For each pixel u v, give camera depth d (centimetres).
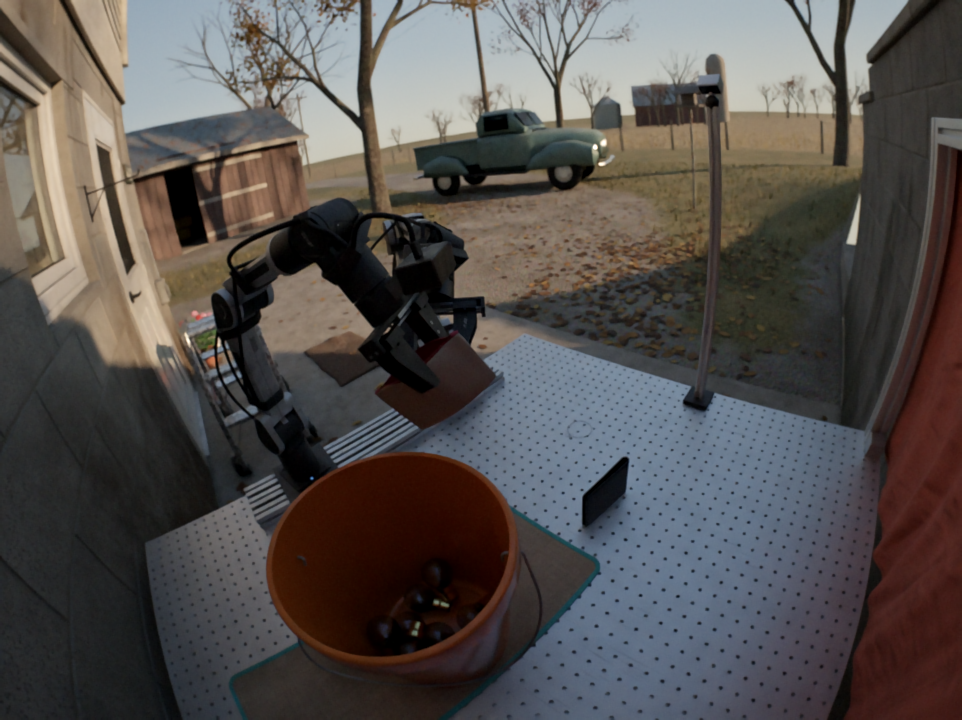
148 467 78.6
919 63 60.5
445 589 41.4
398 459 42.2
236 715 19.6
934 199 35.8
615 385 90.9
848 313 190.7
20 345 35.6
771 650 25.1
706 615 34.0
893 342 82.5
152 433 98.2
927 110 59.9
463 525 42.8
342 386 235.3
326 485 38.3
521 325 290.5
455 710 26.4
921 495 24.8
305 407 214.8
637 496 58.6
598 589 42.9
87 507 36.5
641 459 66.9
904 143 85.3
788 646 24.4
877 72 119.1
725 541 45.3
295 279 471.5
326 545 36.1
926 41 51.7
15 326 35.5
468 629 21.4
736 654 26.7
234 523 55.5
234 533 53.1
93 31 107.8
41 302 54.7
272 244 44.3
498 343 269.7
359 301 42.6
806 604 29.0
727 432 67.5
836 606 26.1
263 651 31.4
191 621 32.4
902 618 14.2
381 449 74.8
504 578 25.9
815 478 49.0
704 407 75.3
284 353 283.8
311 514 35.7
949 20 35.9
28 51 48.8
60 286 69.3
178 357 219.5
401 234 81.0
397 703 27.0
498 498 34.9
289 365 265.2
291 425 63.1
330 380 243.3
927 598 12.4
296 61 776.7
